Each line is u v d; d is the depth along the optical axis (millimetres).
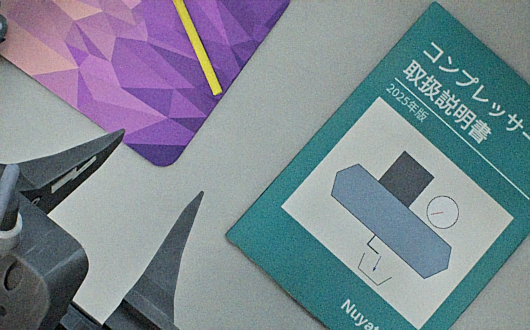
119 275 821
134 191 830
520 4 857
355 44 849
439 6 849
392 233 826
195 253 825
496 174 834
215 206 830
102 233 825
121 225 826
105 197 828
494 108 840
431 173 832
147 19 842
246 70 844
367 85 839
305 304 817
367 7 853
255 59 845
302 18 850
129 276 822
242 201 831
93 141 462
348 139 833
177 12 843
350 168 831
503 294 828
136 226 826
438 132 836
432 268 823
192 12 844
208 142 836
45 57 836
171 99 835
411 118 837
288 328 820
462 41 846
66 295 337
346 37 849
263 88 842
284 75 844
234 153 836
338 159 831
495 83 843
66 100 832
